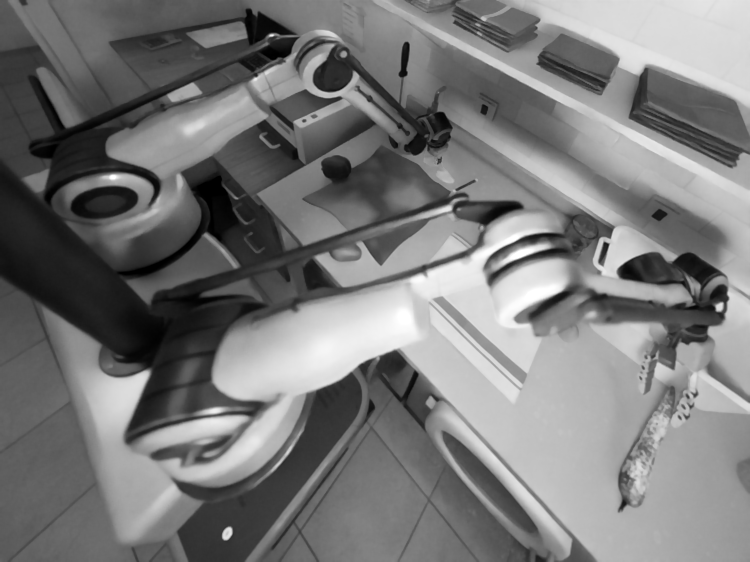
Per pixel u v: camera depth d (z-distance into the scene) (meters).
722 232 0.837
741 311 0.813
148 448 0.269
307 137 1.147
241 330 0.313
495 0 0.865
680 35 0.716
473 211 0.353
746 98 0.693
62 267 0.308
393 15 1.228
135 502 0.354
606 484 0.613
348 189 1.007
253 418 0.290
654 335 0.579
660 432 0.620
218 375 0.291
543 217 0.332
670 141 0.592
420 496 1.121
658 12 0.723
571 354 0.775
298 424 0.424
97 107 1.670
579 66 0.670
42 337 1.239
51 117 1.022
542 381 0.721
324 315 0.309
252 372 0.288
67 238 0.308
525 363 0.734
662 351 0.511
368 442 1.196
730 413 0.746
